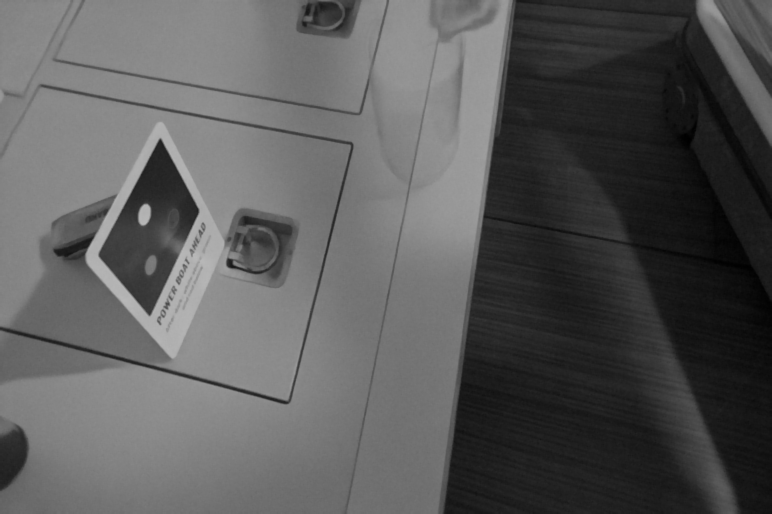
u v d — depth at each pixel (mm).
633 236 902
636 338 838
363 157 522
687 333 834
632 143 970
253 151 536
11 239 522
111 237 364
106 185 536
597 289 873
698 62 843
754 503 743
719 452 769
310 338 457
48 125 571
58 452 440
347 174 516
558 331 853
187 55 593
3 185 547
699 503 747
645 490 758
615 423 794
